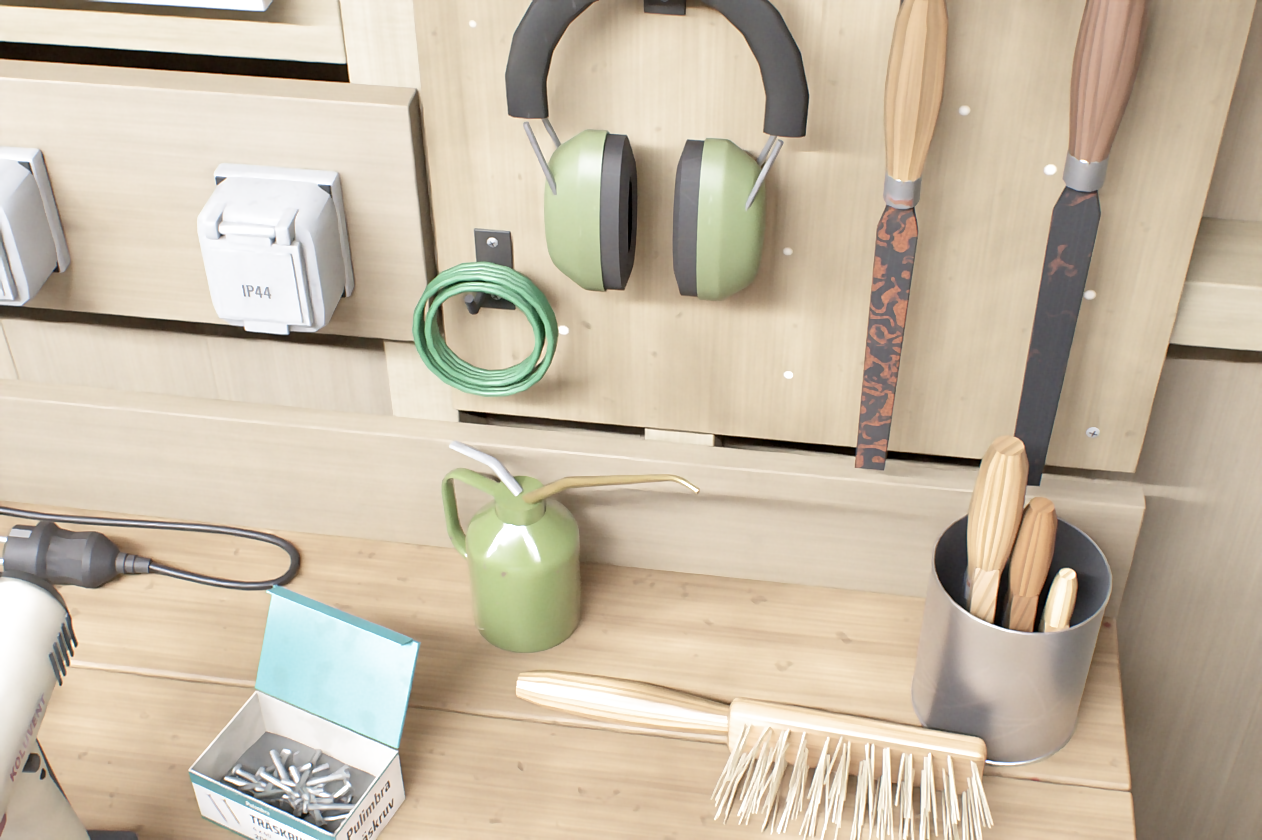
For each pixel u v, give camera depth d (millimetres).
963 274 926
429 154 930
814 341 973
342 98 908
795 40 850
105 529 1143
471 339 1012
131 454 1114
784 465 1038
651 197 925
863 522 1050
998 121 862
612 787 973
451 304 997
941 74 808
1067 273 875
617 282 901
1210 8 805
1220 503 1111
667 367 1003
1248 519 1117
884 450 972
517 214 947
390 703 935
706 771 981
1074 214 851
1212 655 1205
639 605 1084
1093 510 1014
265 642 964
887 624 1069
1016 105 854
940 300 940
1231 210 968
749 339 979
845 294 948
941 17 790
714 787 972
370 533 1127
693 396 1014
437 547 1127
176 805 966
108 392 1100
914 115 817
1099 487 1020
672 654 1051
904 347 965
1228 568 1148
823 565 1080
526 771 983
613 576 1104
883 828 944
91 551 1078
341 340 1140
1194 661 1211
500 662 1048
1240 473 1092
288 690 962
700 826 952
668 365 1001
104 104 931
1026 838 943
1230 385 1048
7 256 946
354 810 909
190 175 953
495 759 990
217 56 1008
